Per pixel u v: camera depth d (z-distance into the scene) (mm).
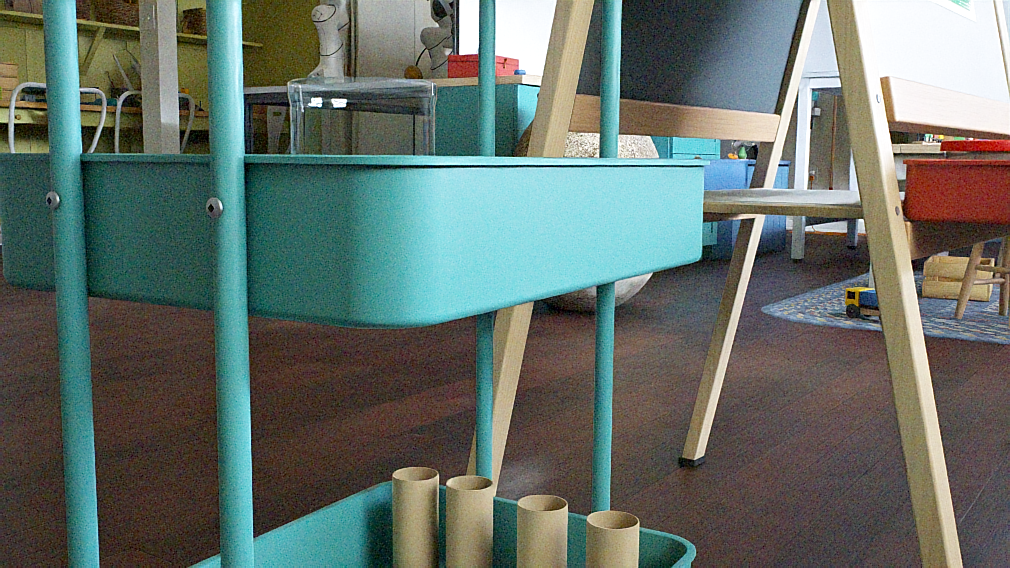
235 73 459
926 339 2785
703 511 1400
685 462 1610
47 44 516
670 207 700
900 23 930
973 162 806
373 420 1870
